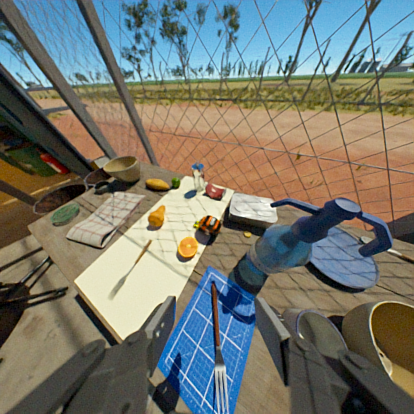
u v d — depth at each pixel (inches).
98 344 2.08
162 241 16.78
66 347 28.38
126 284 13.32
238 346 9.89
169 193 23.84
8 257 44.33
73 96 34.13
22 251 45.84
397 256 14.24
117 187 26.01
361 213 4.93
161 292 12.70
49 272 40.32
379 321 9.69
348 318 9.06
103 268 14.56
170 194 23.62
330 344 8.73
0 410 22.56
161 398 23.28
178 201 22.18
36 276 39.55
